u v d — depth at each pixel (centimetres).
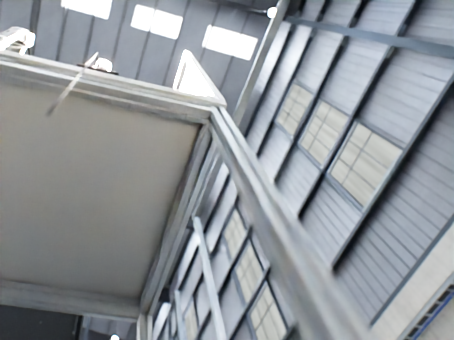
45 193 85.6
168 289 1592.2
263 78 1139.4
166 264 89.9
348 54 723.2
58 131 78.9
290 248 33.9
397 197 518.4
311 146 773.8
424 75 527.4
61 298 95.7
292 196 793.7
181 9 1166.8
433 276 422.9
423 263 439.2
